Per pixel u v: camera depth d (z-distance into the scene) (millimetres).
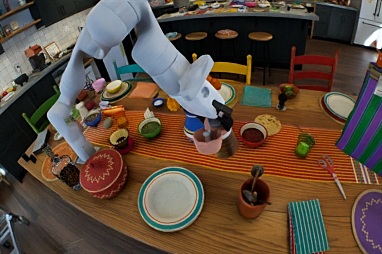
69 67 511
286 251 426
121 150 853
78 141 770
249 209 484
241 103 985
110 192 644
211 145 374
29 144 1864
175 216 571
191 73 300
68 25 2753
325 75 1147
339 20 2902
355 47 3014
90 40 450
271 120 845
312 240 402
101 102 1174
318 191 537
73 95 597
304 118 815
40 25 2101
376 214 382
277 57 2557
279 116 861
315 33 3363
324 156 631
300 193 553
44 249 1108
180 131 906
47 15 2069
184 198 621
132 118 1054
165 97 1162
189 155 784
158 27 267
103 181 630
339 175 549
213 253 476
